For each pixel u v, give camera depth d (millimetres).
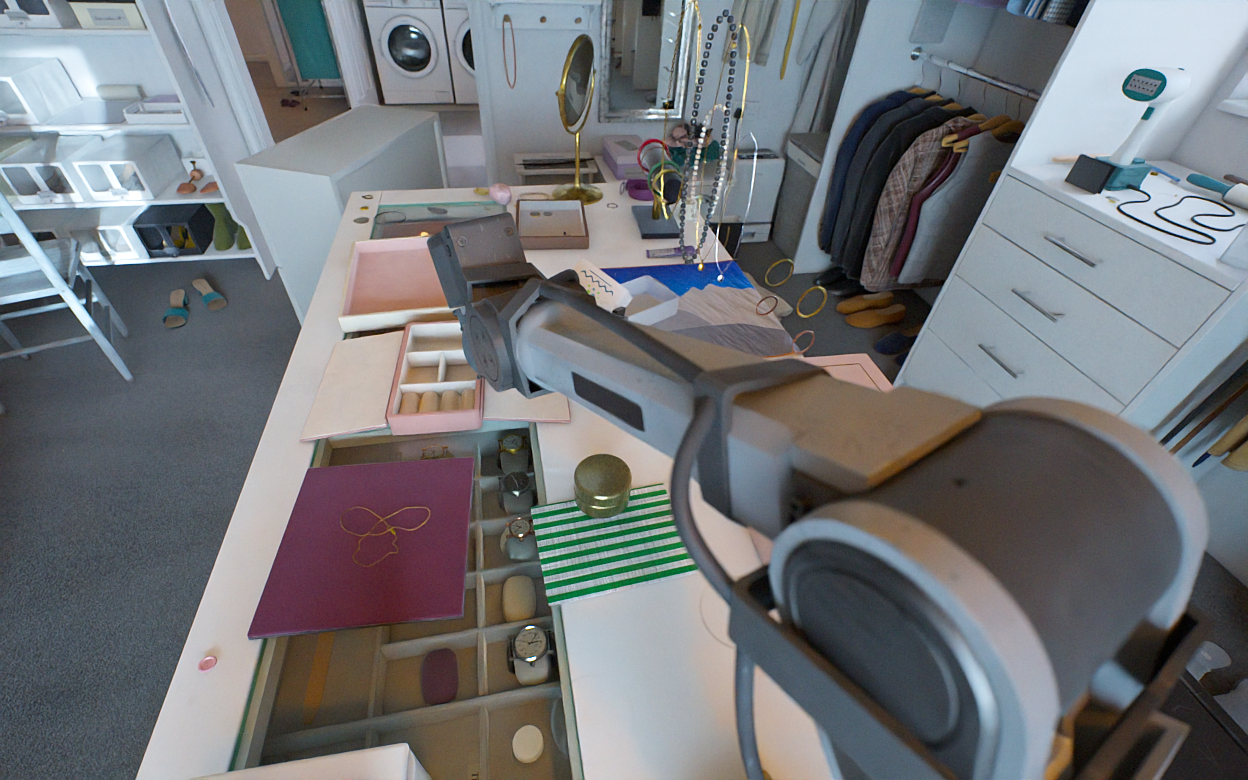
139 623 1439
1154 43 1478
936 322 1994
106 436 1907
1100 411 138
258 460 685
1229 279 1172
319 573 567
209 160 2255
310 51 4455
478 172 3843
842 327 2609
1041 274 1585
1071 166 1659
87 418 1966
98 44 2261
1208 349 1268
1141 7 1406
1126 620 113
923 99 2235
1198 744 336
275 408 753
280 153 1877
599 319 226
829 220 2638
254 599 553
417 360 815
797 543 131
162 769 445
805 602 133
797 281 2913
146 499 1723
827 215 2642
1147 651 139
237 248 2626
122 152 2288
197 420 1982
